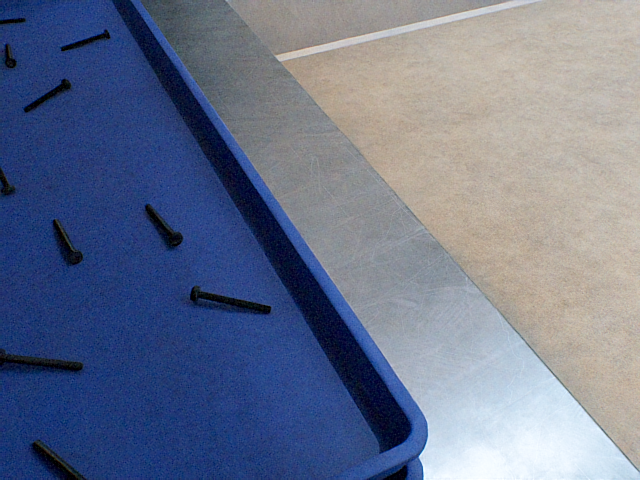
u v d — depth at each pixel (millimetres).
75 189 442
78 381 326
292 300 363
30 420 311
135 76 554
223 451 296
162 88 538
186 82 499
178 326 351
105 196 435
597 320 708
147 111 513
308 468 289
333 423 305
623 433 608
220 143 449
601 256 780
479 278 759
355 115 1023
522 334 697
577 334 695
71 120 506
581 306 724
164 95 530
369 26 1204
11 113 516
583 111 1015
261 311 355
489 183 889
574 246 794
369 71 1125
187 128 493
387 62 1147
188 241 400
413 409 284
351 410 310
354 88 1084
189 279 377
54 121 505
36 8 664
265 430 304
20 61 580
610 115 1004
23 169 460
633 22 1238
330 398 315
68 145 481
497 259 781
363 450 295
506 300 733
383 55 1166
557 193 869
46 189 442
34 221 418
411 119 1011
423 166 921
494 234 813
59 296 369
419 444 271
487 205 855
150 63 570
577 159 924
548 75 1099
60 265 388
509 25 1242
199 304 362
